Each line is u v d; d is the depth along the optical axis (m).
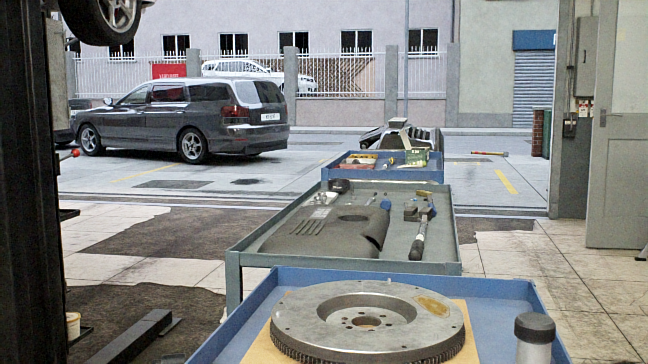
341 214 1.521
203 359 0.724
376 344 0.736
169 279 3.739
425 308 0.857
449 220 1.652
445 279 0.995
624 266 3.975
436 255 1.299
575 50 5.266
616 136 4.287
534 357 0.574
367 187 2.157
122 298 3.406
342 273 1.029
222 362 0.765
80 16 3.287
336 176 2.404
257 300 0.941
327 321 0.856
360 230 1.347
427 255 1.299
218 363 0.762
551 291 3.486
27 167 1.994
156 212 5.837
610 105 4.264
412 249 1.249
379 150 3.182
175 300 3.372
